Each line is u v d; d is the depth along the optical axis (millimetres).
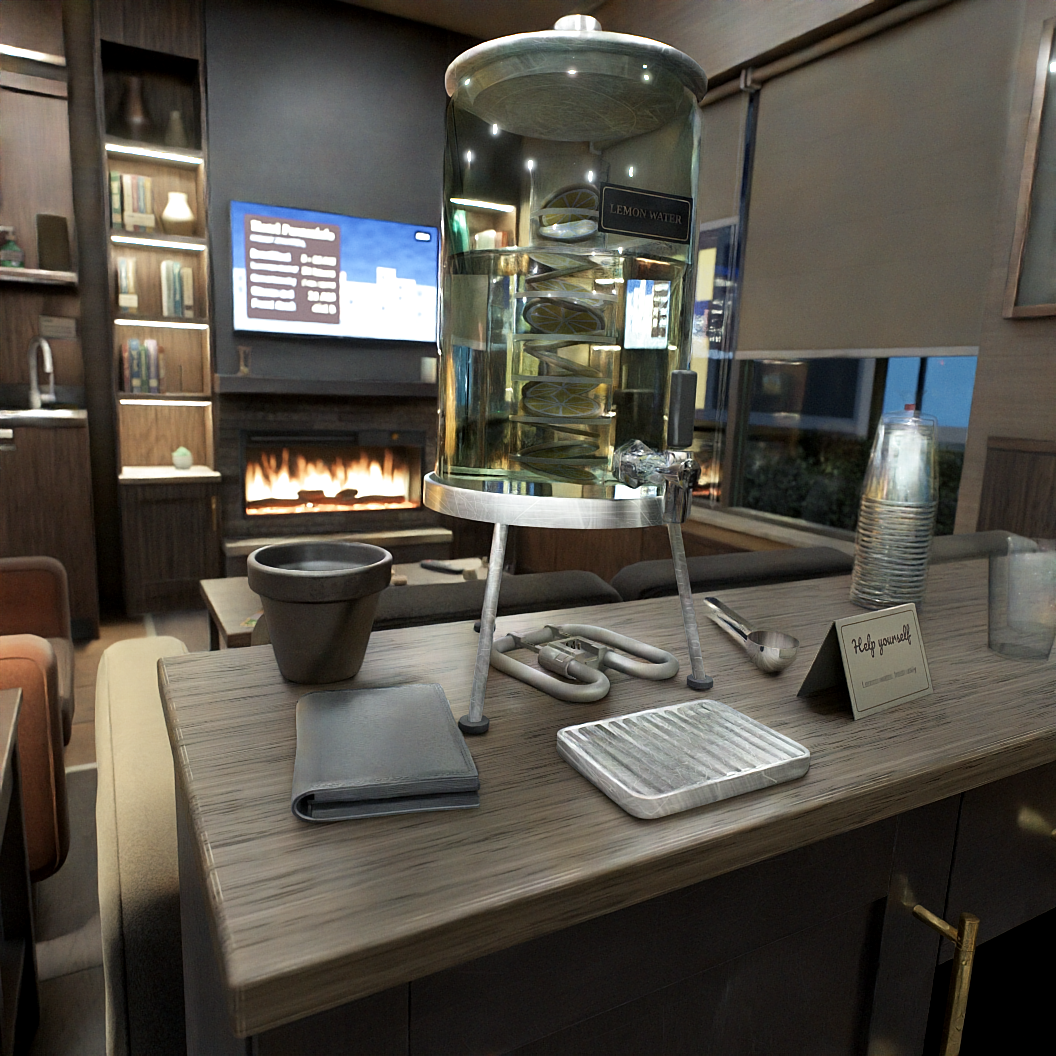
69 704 1644
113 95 3434
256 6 3397
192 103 3580
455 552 4218
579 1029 447
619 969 443
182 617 3542
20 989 1205
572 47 503
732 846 447
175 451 3800
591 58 509
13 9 3216
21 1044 1285
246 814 440
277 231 3521
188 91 3564
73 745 2310
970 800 585
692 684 644
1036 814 636
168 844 832
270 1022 330
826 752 542
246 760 501
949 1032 552
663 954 458
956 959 545
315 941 343
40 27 3268
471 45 3868
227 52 3376
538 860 407
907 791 519
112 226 3350
